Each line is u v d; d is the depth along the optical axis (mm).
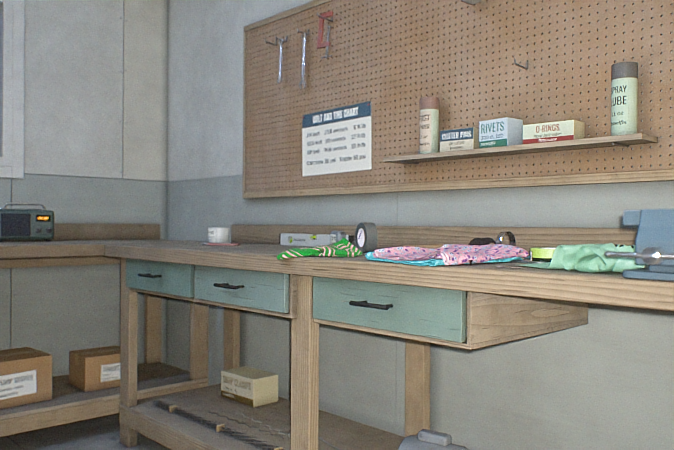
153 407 2792
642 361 1824
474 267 1456
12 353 2934
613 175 1853
